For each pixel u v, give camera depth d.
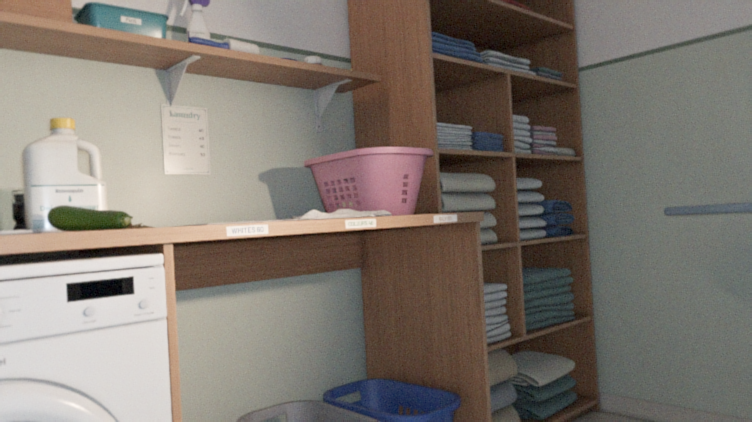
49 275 1.005
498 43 2.769
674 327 2.379
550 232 2.496
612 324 2.569
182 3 1.833
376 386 2.099
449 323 1.913
